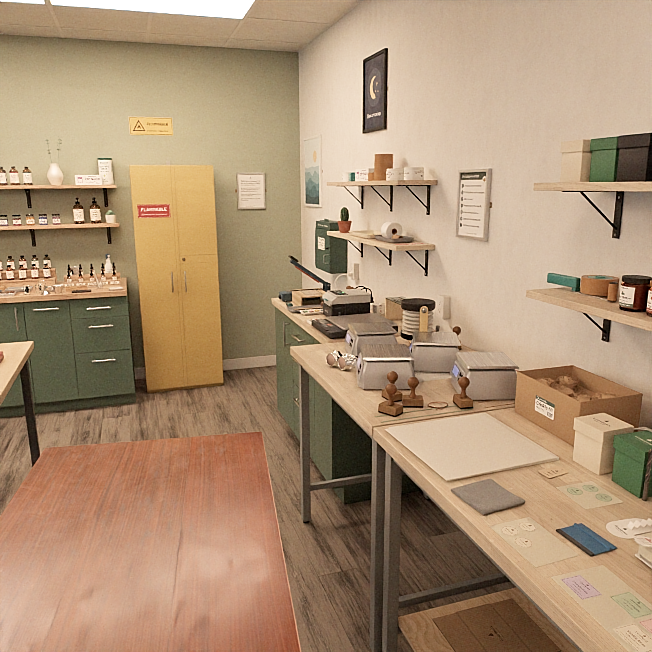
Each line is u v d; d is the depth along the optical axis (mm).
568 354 2131
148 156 4810
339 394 2133
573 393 1781
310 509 2918
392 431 1785
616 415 1696
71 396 4373
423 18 2937
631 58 1765
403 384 2168
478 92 2537
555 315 2181
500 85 2387
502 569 1276
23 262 4517
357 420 1970
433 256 3034
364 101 3698
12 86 4408
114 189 4783
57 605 1246
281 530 2873
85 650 1124
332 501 3135
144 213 4478
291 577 2525
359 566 2595
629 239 1828
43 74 4454
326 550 2712
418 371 2386
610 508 1364
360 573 2548
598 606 1045
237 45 4767
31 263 4709
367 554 2680
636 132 1770
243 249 5217
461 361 2132
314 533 2846
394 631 1953
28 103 4464
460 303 2817
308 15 3944
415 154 3133
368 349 2277
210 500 1665
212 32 4358
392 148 3396
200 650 1123
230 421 4216
